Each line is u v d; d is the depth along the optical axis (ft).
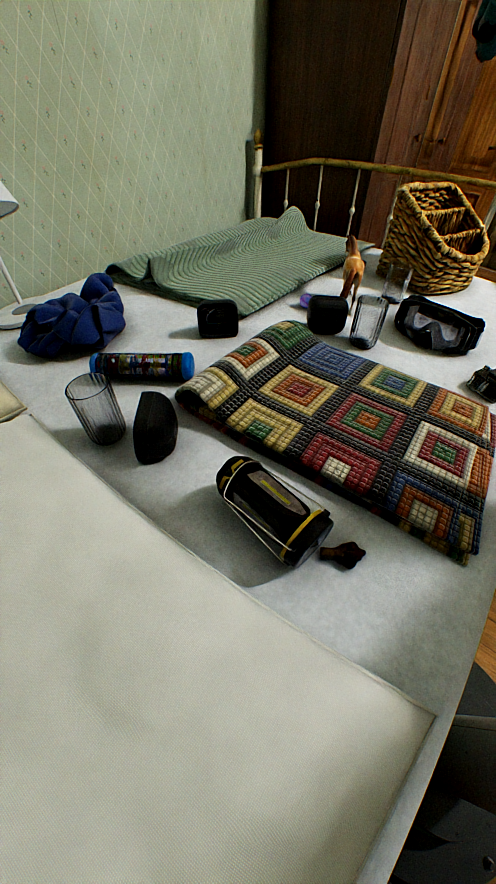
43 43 1.988
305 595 1.110
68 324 1.900
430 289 2.741
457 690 0.913
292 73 3.382
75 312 2.088
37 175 2.510
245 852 0.455
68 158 2.614
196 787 0.501
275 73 3.484
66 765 0.505
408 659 0.963
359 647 0.995
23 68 1.999
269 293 2.559
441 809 1.698
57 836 0.437
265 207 4.886
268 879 0.431
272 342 1.880
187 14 2.552
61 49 2.089
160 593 0.732
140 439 1.346
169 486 1.423
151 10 2.337
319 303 2.103
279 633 0.736
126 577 0.756
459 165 5.939
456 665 0.945
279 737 0.566
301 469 1.443
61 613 0.686
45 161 2.493
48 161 2.510
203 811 0.483
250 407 1.621
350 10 2.670
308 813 0.495
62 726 0.540
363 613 1.066
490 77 4.739
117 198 3.184
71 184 2.766
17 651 0.627
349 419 1.583
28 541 0.793
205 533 1.271
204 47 2.858
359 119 3.328
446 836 1.611
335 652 0.817
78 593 0.715
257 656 0.674
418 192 2.611
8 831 0.431
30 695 0.570
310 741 0.568
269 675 0.649
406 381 1.798
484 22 0.576
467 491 1.312
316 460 1.400
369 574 1.153
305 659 0.699
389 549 1.213
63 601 0.701
